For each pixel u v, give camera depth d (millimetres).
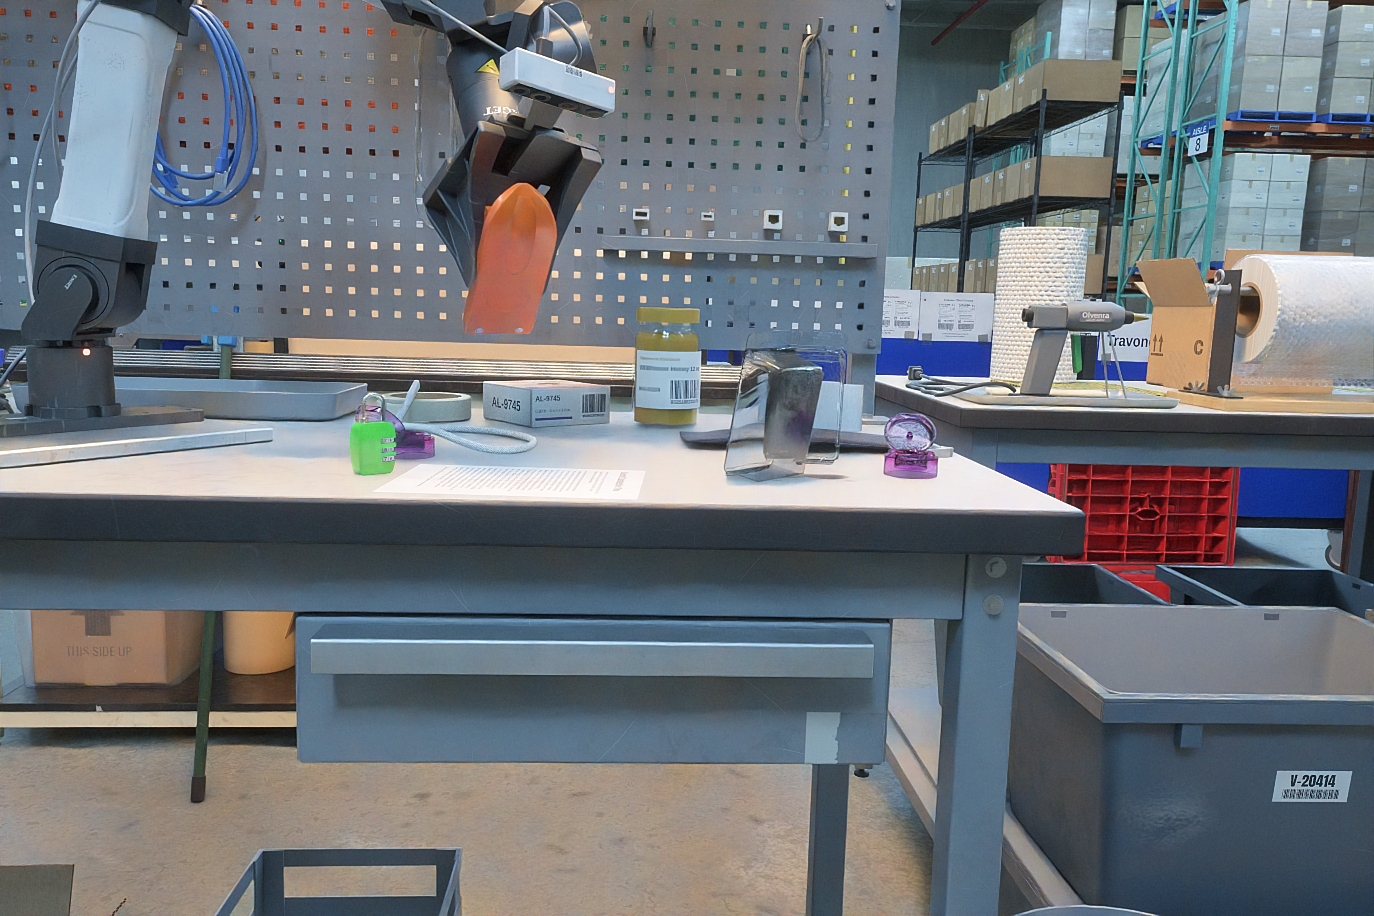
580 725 762
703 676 762
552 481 784
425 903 1315
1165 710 1226
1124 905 1302
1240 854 1295
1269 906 1315
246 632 2629
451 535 707
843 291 1249
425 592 745
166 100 1180
